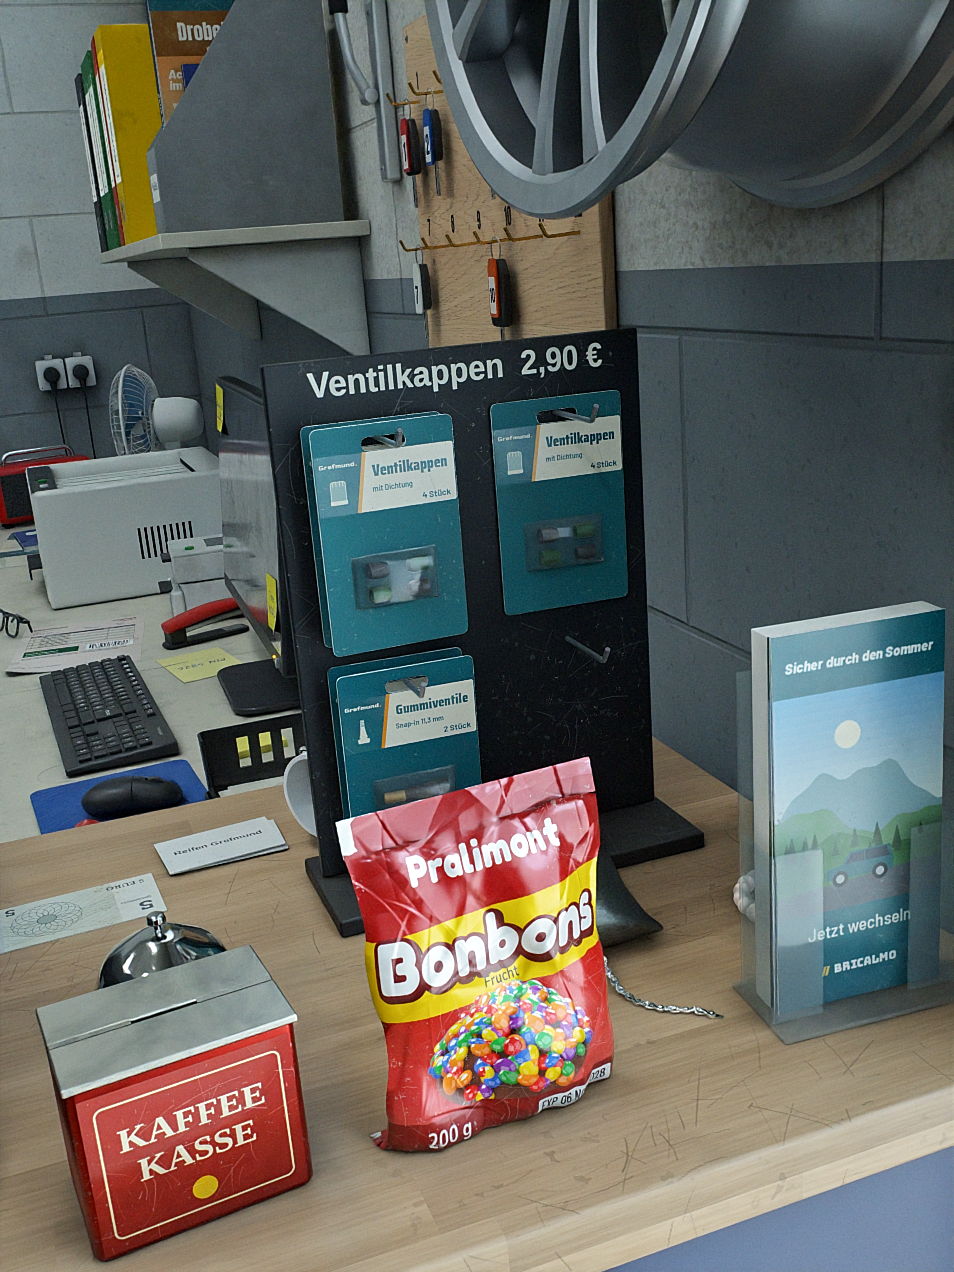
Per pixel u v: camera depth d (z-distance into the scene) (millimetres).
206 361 3385
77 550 2392
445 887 576
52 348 3423
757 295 919
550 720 883
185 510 2443
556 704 882
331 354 2113
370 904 567
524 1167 588
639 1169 581
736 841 886
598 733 900
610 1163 586
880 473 822
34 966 796
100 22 3271
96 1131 532
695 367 1017
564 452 831
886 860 677
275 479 775
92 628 2260
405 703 813
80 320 3430
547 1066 605
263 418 1565
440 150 1392
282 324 2427
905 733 661
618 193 1088
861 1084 626
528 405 815
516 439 818
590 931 618
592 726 897
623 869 859
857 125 712
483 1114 611
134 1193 547
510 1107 611
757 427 948
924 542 793
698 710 1112
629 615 885
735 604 1022
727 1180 582
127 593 2444
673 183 1001
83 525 2384
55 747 1692
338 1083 659
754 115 705
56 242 3362
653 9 935
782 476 928
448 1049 594
